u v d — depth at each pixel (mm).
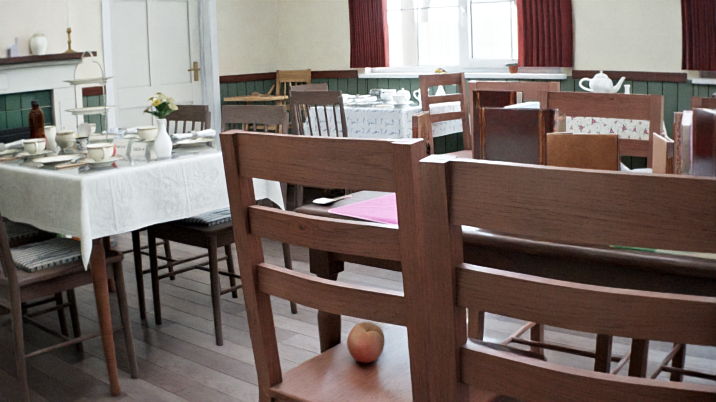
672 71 4160
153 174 2345
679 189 706
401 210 1078
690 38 3980
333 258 1614
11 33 3926
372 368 1473
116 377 2340
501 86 3079
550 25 4505
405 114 4301
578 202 764
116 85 5018
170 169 2396
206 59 5569
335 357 1535
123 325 2444
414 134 1722
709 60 3919
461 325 929
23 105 4041
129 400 2319
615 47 4361
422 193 883
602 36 4400
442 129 4606
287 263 3082
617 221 744
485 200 838
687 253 1129
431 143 4431
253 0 5817
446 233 879
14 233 2645
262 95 5839
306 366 1492
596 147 1255
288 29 6003
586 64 4502
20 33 3974
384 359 1516
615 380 803
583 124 3593
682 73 4106
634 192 729
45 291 2199
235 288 2852
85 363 2615
